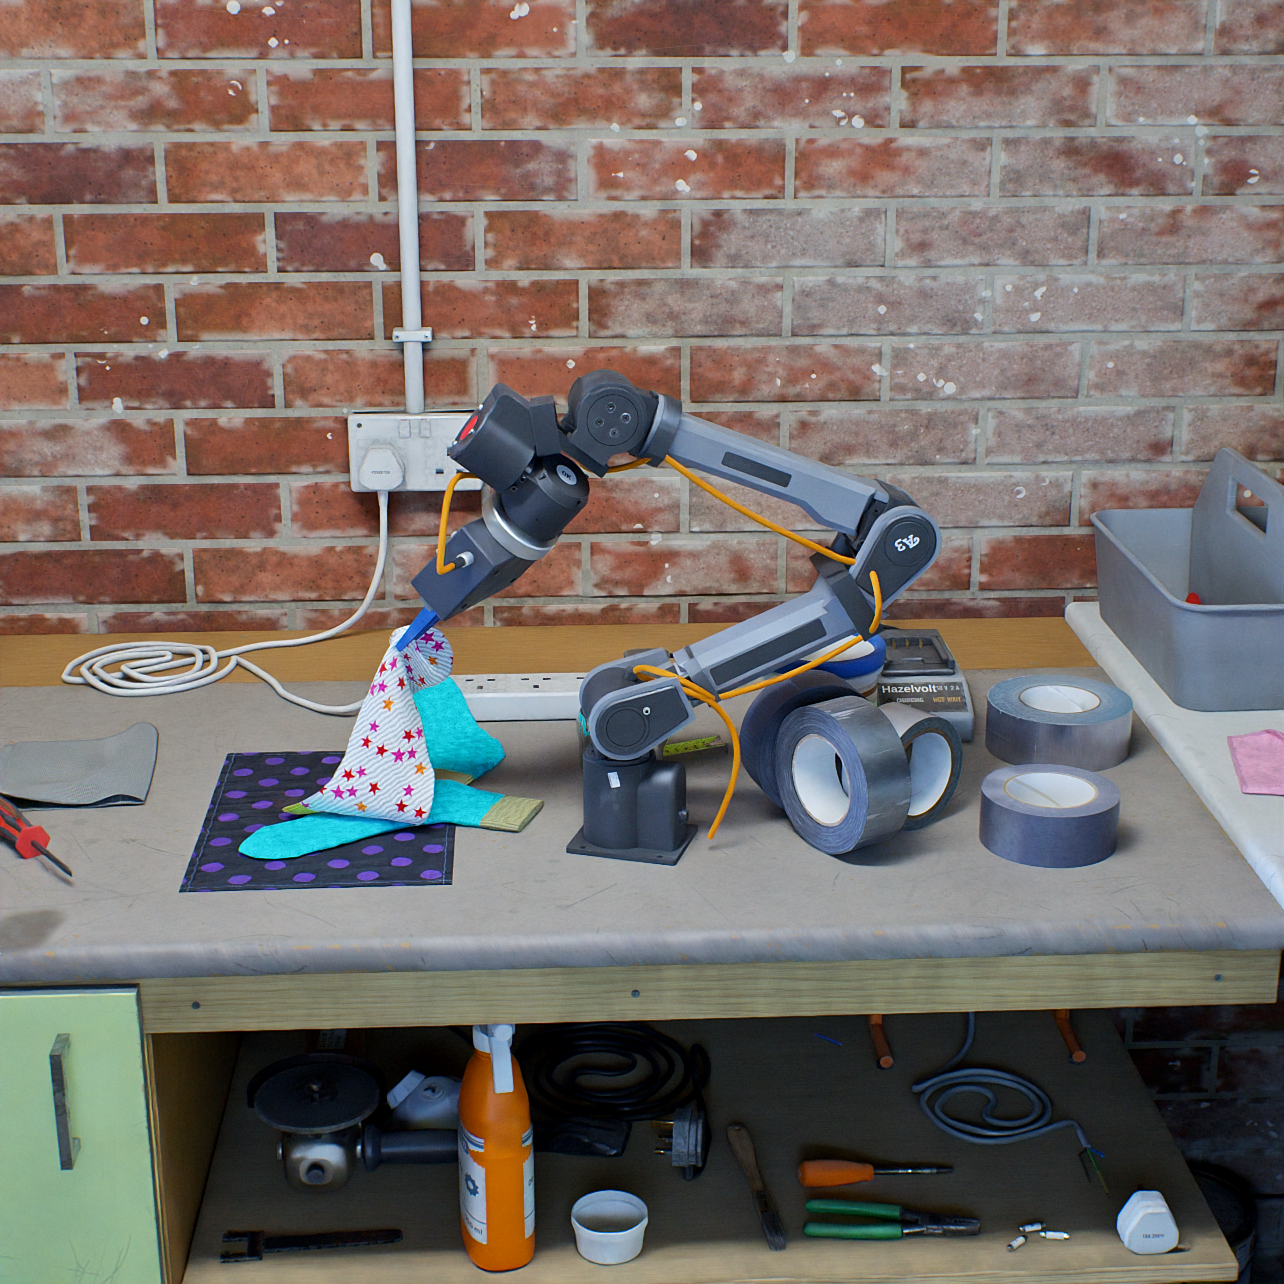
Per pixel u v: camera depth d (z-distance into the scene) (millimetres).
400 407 2416
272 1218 1984
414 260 2338
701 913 1793
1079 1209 1997
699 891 1833
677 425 1790
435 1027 2318
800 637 1869
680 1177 2047
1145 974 1805
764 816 1982
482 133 2324
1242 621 2144
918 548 1839
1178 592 2491
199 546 2455
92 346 2375
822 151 2348
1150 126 2359
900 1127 2130
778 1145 2099
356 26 2278
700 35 2302
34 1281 1820
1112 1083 2209
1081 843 1871
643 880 1853
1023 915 1790
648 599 2504
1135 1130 2125
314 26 2275
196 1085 2002
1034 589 2526
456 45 2290
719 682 1872
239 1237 1951
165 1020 1770
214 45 2276
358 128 2312
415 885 1843
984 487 2479
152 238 2338
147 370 2385
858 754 1838
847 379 2430
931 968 1792
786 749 1925
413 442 2390
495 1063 1835
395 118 2295
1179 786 2048
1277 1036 2735
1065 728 2063
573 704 2203
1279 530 2195
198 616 2478
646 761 1887
